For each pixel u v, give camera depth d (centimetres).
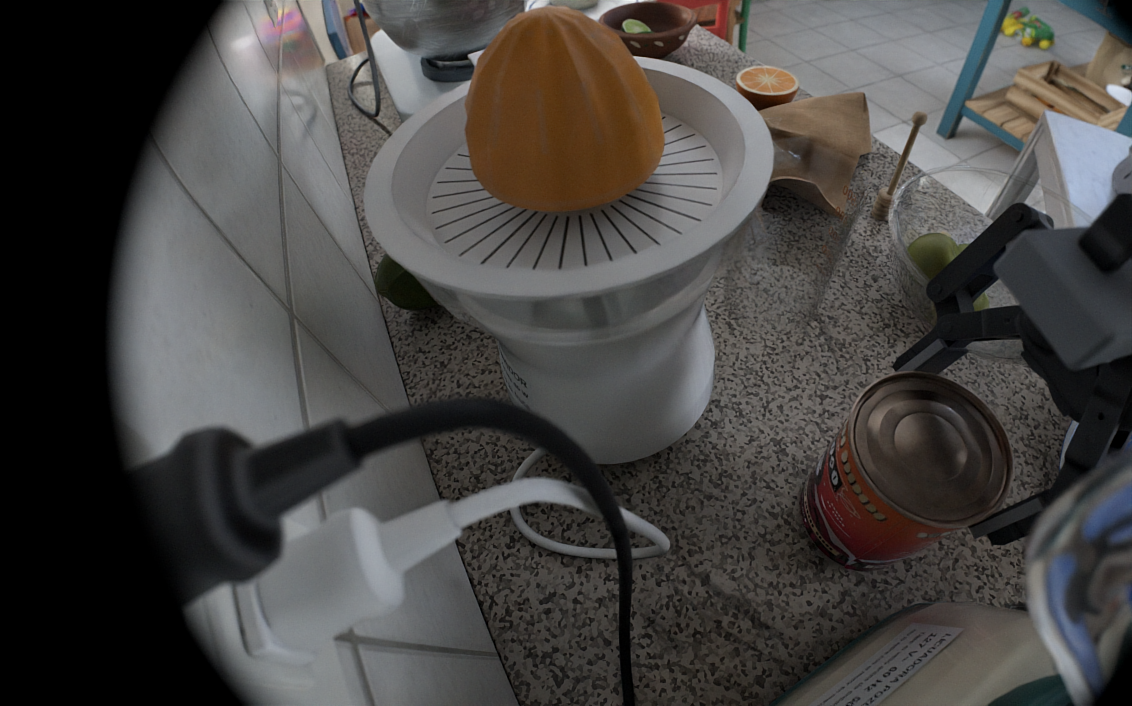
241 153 21.9
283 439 7.1
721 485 31.4
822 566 28.4
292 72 42.3
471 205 20.7
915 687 16.0
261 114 27.6
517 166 17.2
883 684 17.5
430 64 58.5
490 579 28.1
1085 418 16.4
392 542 10.3
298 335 20.6
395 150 20.4
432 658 17.8
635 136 17.7
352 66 69.2
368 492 20.3
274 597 9.0
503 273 15.9
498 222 20.0
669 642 26.2
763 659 25.6
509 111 16.1
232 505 6.2
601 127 16.6
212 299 14.4
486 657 23.6
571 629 26.6
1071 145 65.6
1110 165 63.1
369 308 36.1
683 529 29.8
